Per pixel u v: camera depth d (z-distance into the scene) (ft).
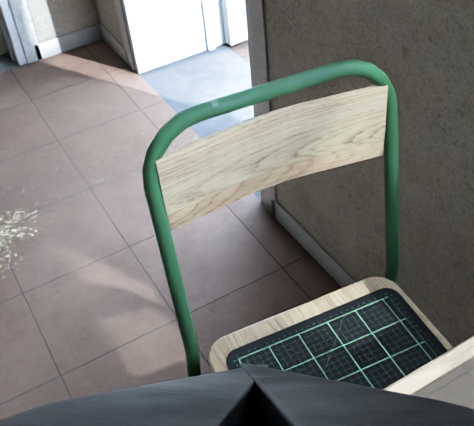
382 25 3.919
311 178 5.479
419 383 2.168
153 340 5.483
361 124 3.282
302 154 3.290
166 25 8.345
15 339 5.595
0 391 5.233
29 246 6.394
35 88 8.469
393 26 3.836
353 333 3.519
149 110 7.910
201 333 5.498
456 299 4.350
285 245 6.149
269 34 5.148
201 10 8.474
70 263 6.189
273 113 3.090
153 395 0.272
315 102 3.129
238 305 5.682
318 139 3.263
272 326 3.605
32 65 8.899
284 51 5.049
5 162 7.389
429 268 4.485
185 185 3.056
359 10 4.053
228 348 3.523
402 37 3.805
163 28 8.347
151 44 8.385
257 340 3.534
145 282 5.950
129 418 0.220
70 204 6.792
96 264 6.155
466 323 4.356
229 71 8.404
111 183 6.984
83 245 6.348
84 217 6.634
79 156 7.364
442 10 3.446
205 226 6.410
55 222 6.613
